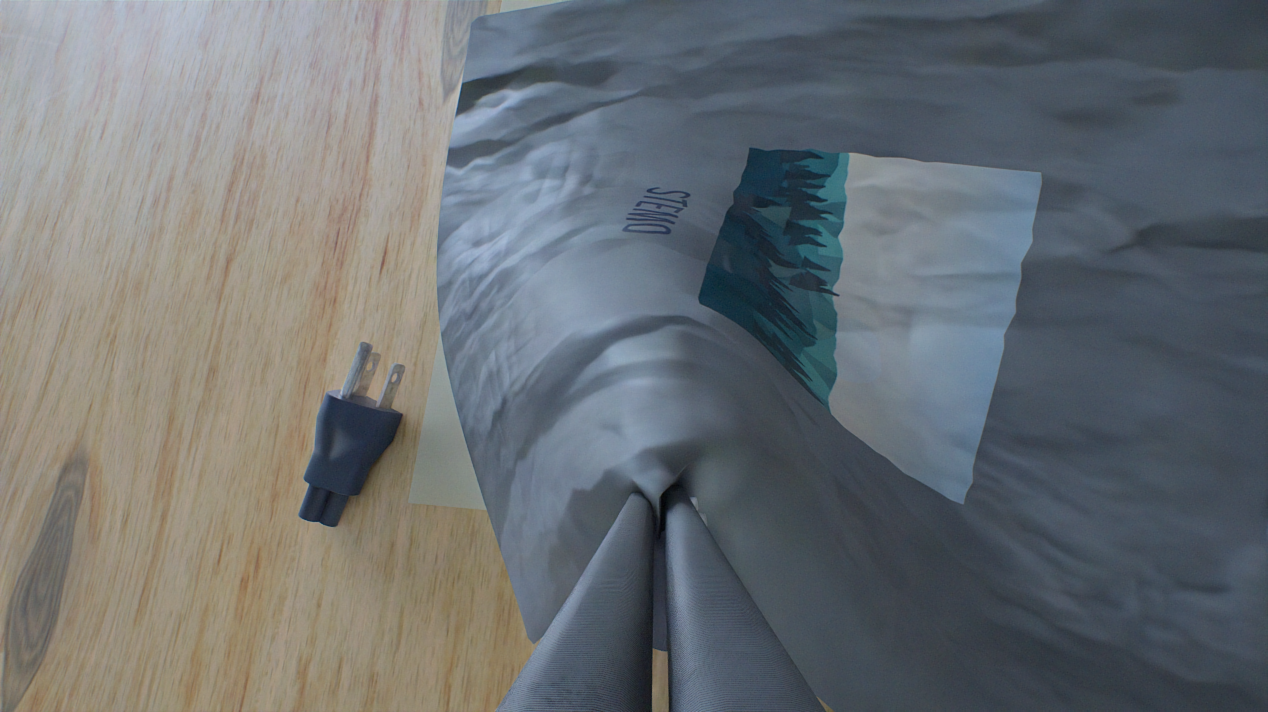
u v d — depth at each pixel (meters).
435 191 0.305
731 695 0.071
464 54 0.321
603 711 0.069
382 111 0.329
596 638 0.082
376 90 0.334
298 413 0.298
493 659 0.241
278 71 0.361
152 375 0.333
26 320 0.376
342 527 0.276
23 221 0.400
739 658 0.078
